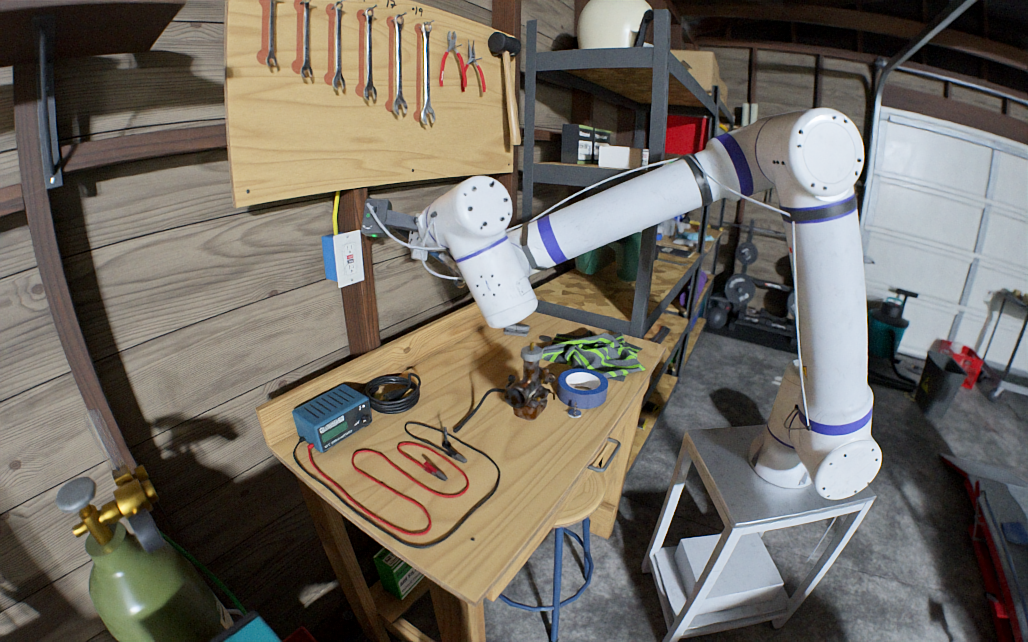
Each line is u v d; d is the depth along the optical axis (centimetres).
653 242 117.3
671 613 107.7
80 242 45.8
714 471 95.4
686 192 70.5
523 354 78.3
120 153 43.2
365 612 95.1
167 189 57.1
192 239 63.6
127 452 51.4
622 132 220.7
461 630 62.8
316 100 67.8
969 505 132.2
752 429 110.3
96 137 43.8
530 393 77.3
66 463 46.7
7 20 16.1
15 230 35.8
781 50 284.5
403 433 82.8
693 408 237.8
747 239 333.5
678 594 112.7
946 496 142.5
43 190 34.4
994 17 159.6
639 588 130.3
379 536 58.3
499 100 113.3
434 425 85.8
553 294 150.9
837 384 61.6
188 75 53.8
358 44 71.0
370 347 97.7
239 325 75.9
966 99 205.9
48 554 41.7
